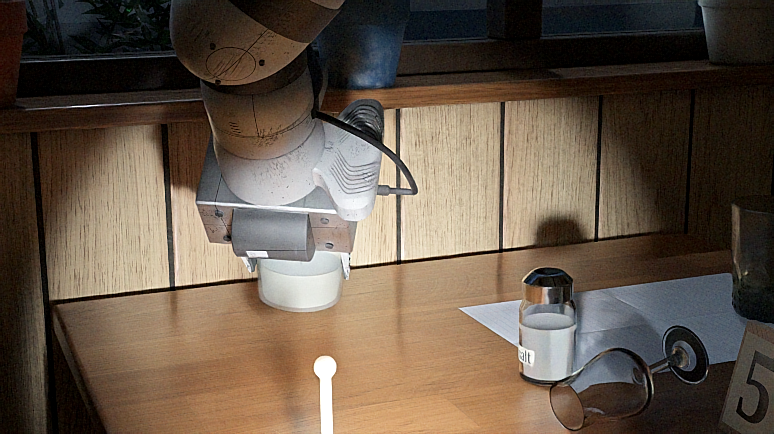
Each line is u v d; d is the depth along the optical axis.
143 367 0.954
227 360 0.968
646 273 1.204
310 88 0.755
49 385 1.180
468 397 0.886
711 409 0.861
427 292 1.147
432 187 1.290
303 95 0.744
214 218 0.848
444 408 0.866
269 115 0.732
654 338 1.010
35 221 1.141
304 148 0.779
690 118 1.397
